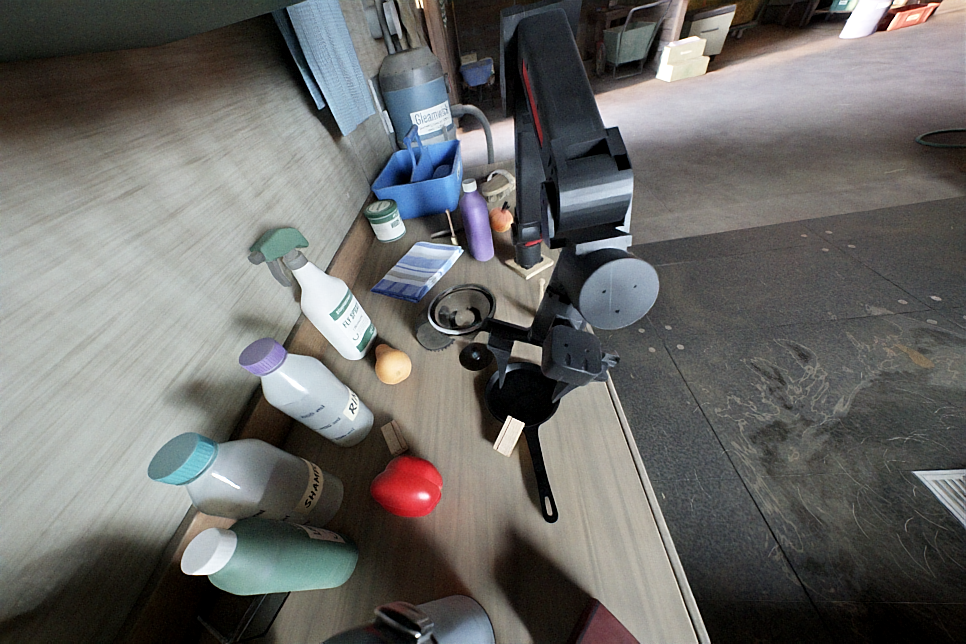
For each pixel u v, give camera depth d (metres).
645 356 1.477
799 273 1.648
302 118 0.704
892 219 1.793
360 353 0.602
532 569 0.338
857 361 1.270
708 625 0.852
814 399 1.201
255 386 0.491
